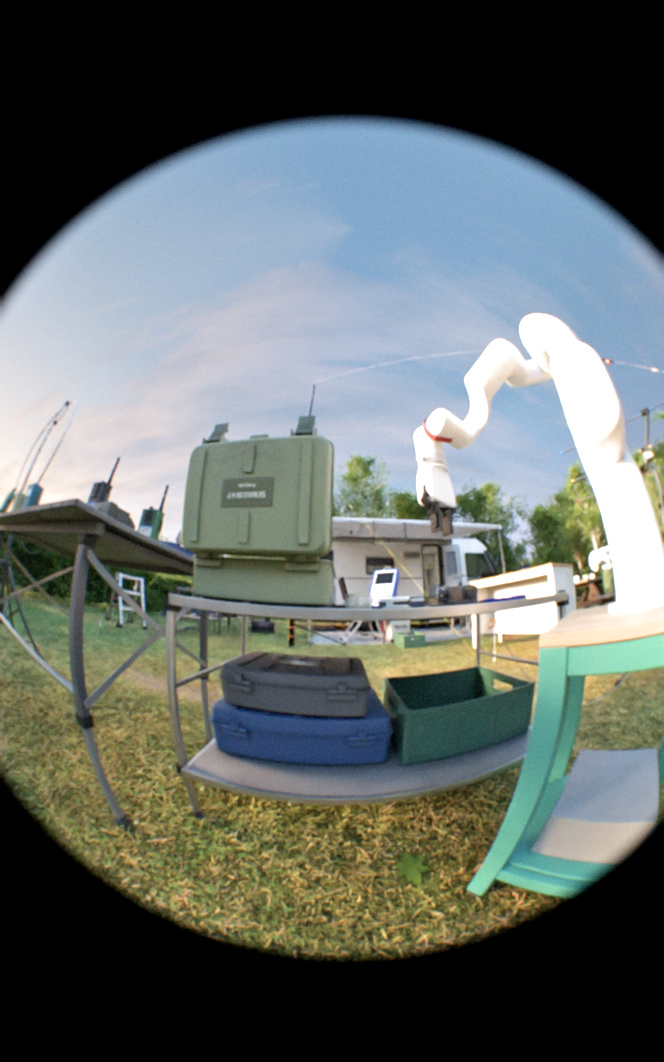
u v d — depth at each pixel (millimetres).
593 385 160
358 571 6443
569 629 177
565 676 152
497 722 405
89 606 2547
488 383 426
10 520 209
